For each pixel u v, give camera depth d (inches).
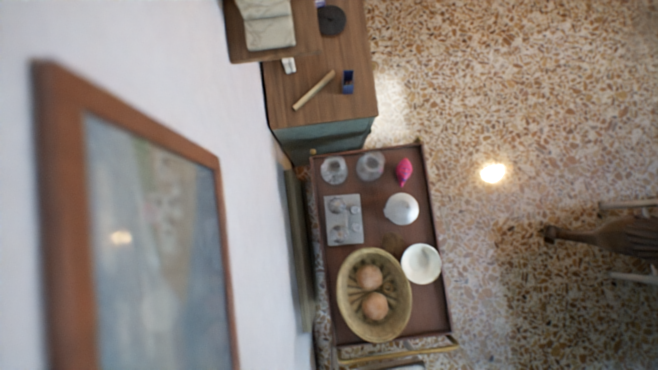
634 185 76.57
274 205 43.62
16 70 8.11
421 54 79.39
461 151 77.34
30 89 8.45
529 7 80.33
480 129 77.78
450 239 75.59
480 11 80.27
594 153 77.23
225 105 26.32
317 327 73.99
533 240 75.54
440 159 77.19
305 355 55.74
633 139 77.49
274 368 31.61
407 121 77.99
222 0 29.97
